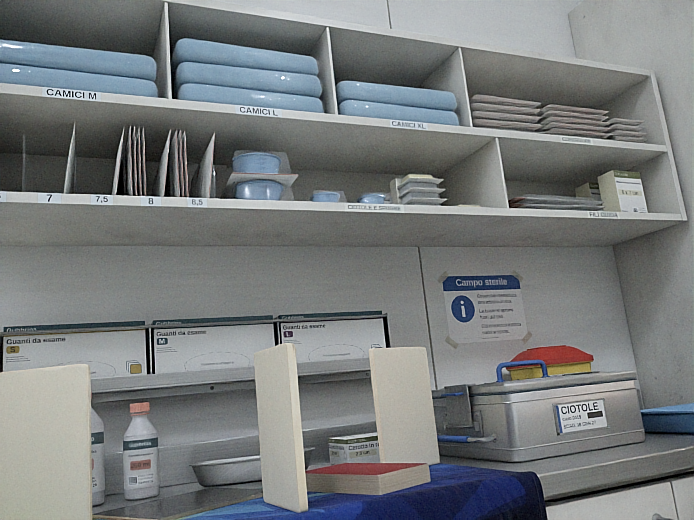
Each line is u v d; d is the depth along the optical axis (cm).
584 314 173.3
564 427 107.6
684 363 162.0
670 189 160.8
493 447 108.4
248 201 113.4
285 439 81.3
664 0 166.7
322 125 125.3
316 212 119.6
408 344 149.8
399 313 150.8
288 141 131.4
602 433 110.6
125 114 112.6
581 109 154.4
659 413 124.5
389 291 151.1
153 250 131.5
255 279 138.7
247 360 126.3
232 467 112.3
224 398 130.1
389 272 152.3
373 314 139.7
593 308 175.1
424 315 153.4
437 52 143.7
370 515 77.8
